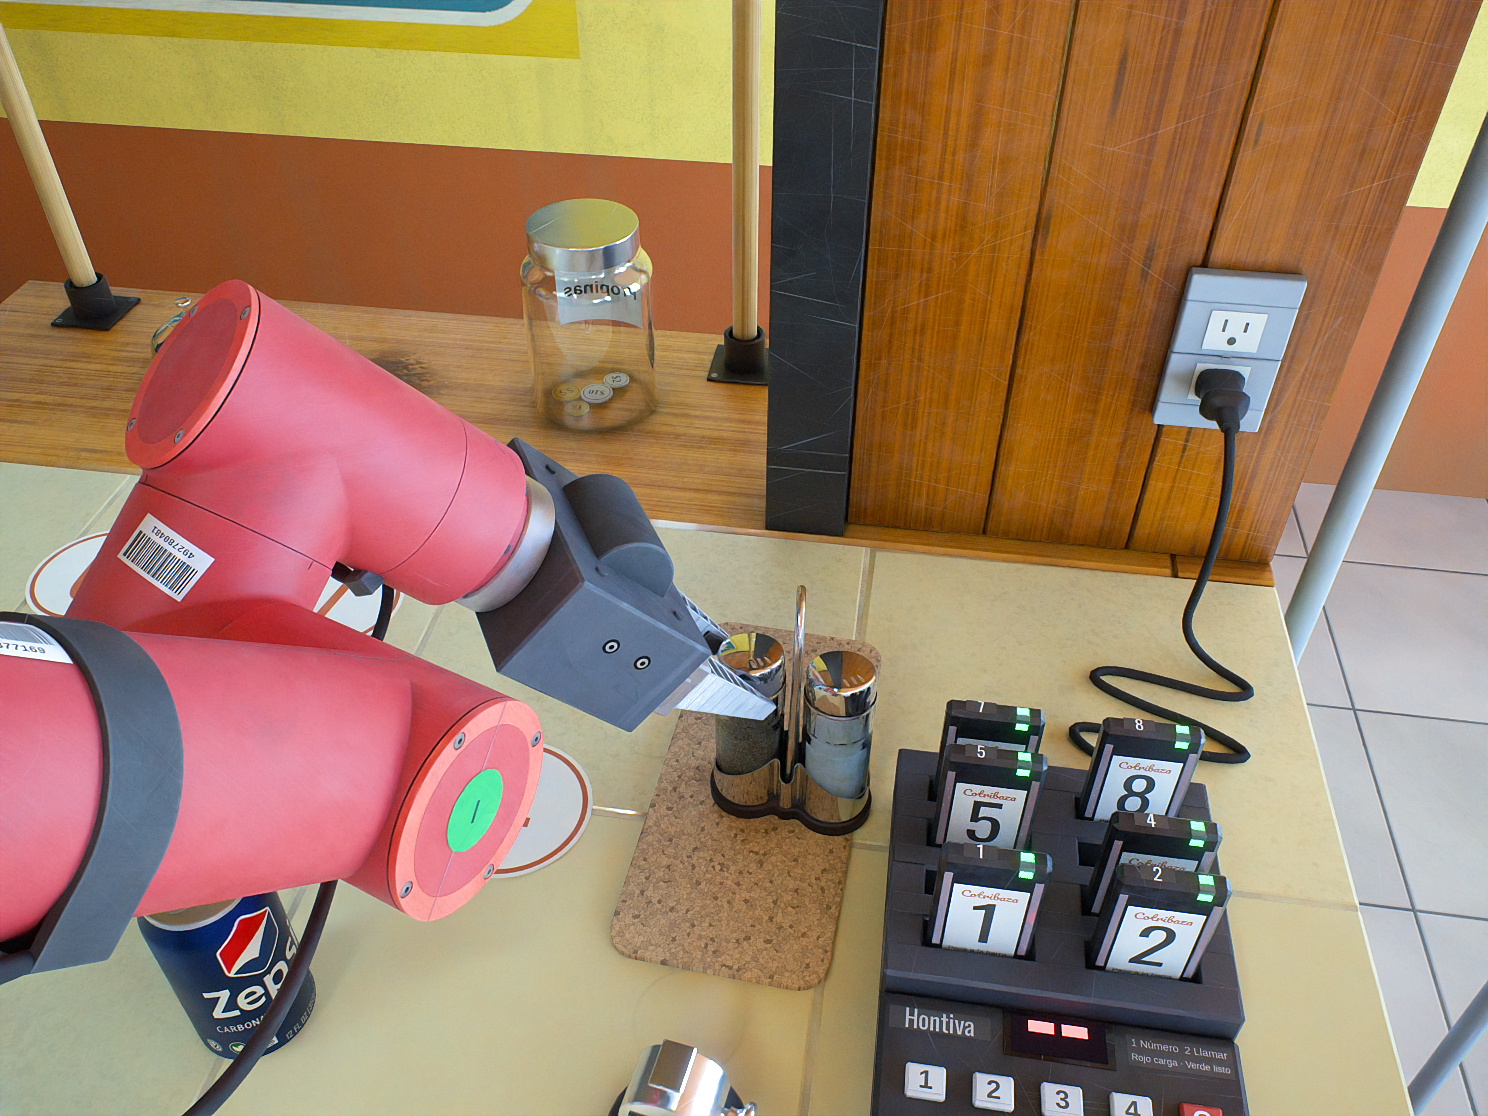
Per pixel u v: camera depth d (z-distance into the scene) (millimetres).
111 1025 647
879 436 900
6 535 950
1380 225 745
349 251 2592
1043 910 646
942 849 592
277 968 602
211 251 2645
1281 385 824
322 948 681
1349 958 675
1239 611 884
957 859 586
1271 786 765
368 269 2614
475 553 516
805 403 871
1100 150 741
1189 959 608
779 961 669
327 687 369
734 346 1098
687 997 659
